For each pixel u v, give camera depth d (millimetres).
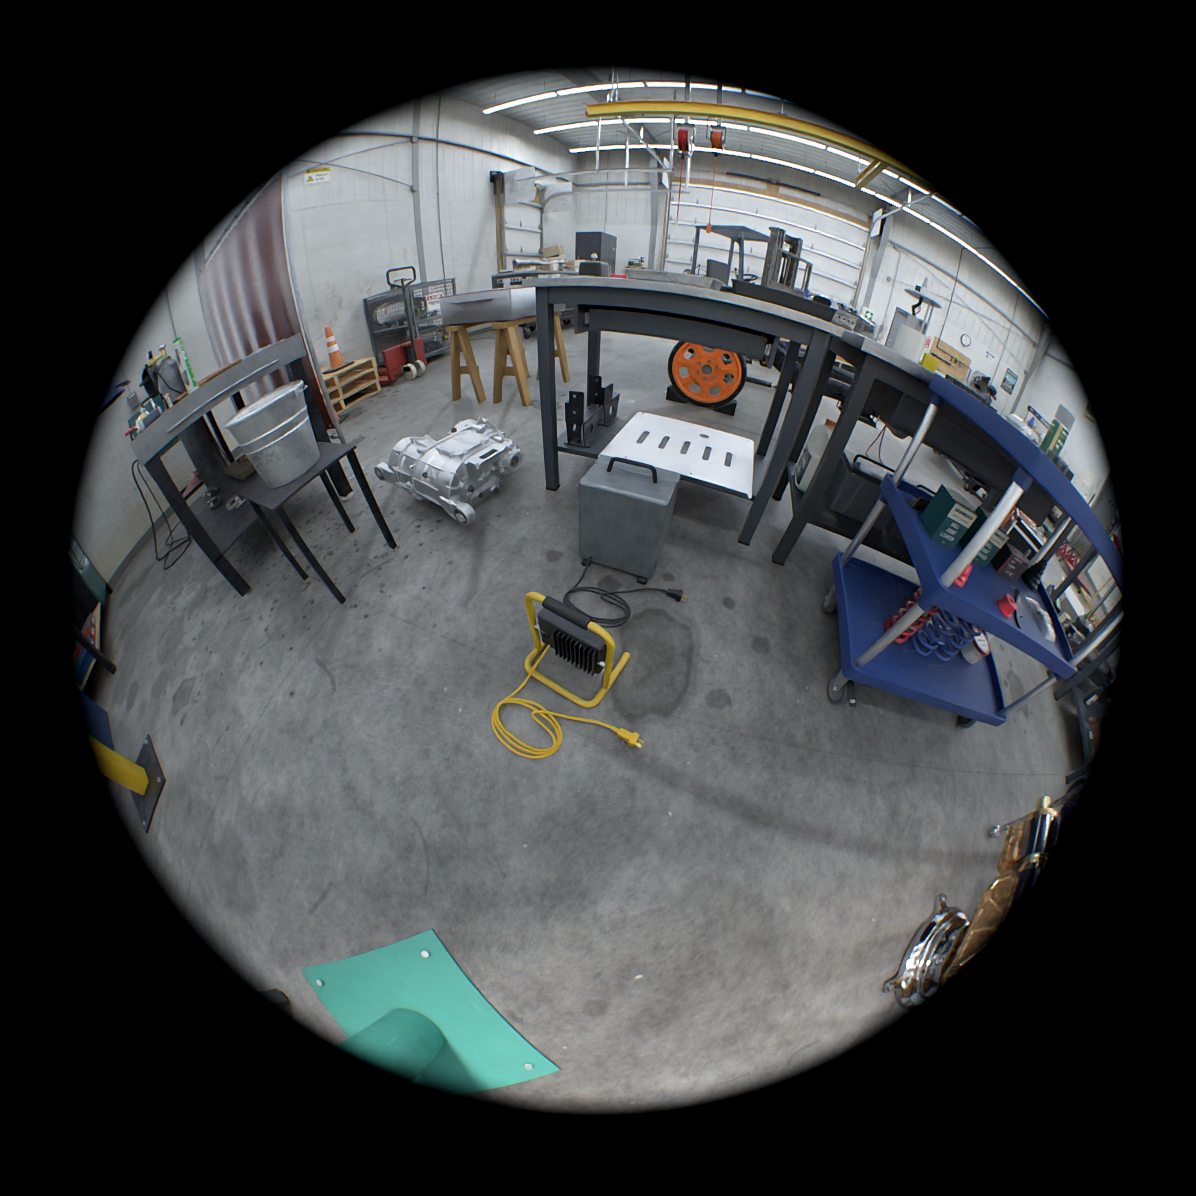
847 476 977
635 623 1014
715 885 558
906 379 559
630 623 1014
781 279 3044
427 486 1174
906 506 610
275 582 1061
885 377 590
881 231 2624
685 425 1500
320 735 719
